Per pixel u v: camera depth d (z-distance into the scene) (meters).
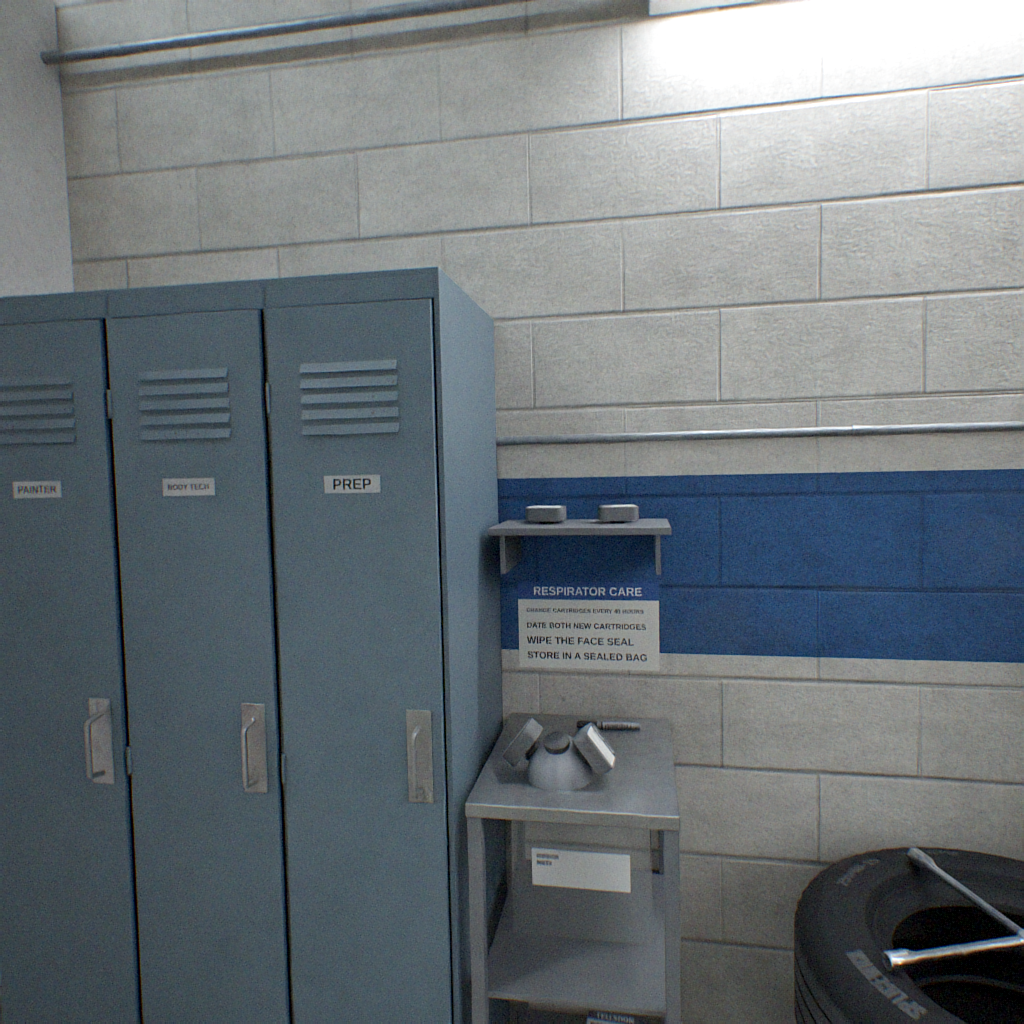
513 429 1.629
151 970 1.332
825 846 1.565
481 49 1.588
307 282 1.210
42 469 1.307
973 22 1.418
